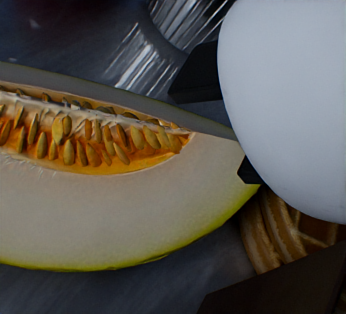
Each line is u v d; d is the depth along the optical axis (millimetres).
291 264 240
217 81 140
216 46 152
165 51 364
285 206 306
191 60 156
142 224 259
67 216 246
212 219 269
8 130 225
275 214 307
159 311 293
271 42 112
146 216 258
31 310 265
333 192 121
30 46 323
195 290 306
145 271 299
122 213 254
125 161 245
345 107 104
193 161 252
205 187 260
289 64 110
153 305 293
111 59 344
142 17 368
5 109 222
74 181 240
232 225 333
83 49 338
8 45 317
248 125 124
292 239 301
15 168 230
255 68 116
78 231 251
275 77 113
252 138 125
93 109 236
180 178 254
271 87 114
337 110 105
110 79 338
